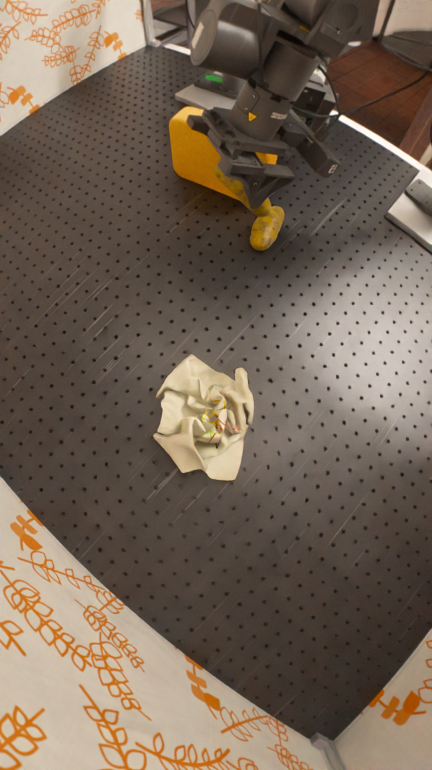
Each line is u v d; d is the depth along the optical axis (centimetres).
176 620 43.9
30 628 26.6
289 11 22.2
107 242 57.6
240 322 53.5
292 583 44.8
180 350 52.7
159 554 46.2
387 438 49.0
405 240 57.0
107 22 61.7
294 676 41.4
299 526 46.6
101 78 71.1
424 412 49.7
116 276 56.0
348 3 17.2
